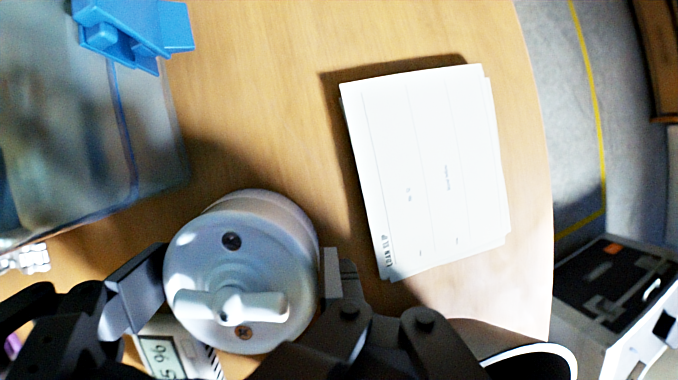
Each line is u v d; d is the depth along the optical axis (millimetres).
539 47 1066
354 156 139
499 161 144
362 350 59
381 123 133
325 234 141
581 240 1193
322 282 79
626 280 738
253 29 128
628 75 1166
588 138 1144
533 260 159
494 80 144
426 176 138
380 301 147
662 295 566
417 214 139
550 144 1111
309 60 132
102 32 60
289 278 99
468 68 136
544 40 1067
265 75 131
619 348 537
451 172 139
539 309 164
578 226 1179
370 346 58
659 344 603
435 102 135
